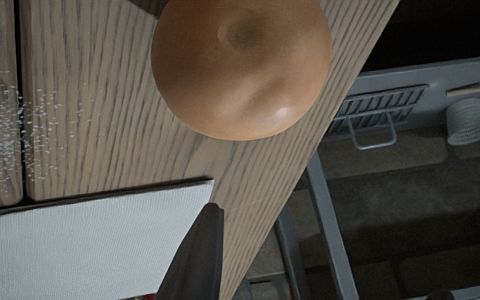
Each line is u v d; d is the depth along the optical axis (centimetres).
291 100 36.9
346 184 237.5
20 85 47.5
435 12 239.1
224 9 36.4
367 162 240.5
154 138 53.0
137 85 47.2
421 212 237.3
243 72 36.2
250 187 62.9
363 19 46.2
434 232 235.8
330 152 240.0
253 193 64.0
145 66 45.7
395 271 230.6
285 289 224.6
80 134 50.6
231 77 36.2
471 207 240.1
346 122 230.2
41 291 70.6
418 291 229.2
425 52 256.3
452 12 241.0
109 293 74.1
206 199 60.9
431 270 231.7
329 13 45.0
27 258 63.7
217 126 37.5
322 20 37.7
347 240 231.7
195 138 54.2
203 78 36.3
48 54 42.8
